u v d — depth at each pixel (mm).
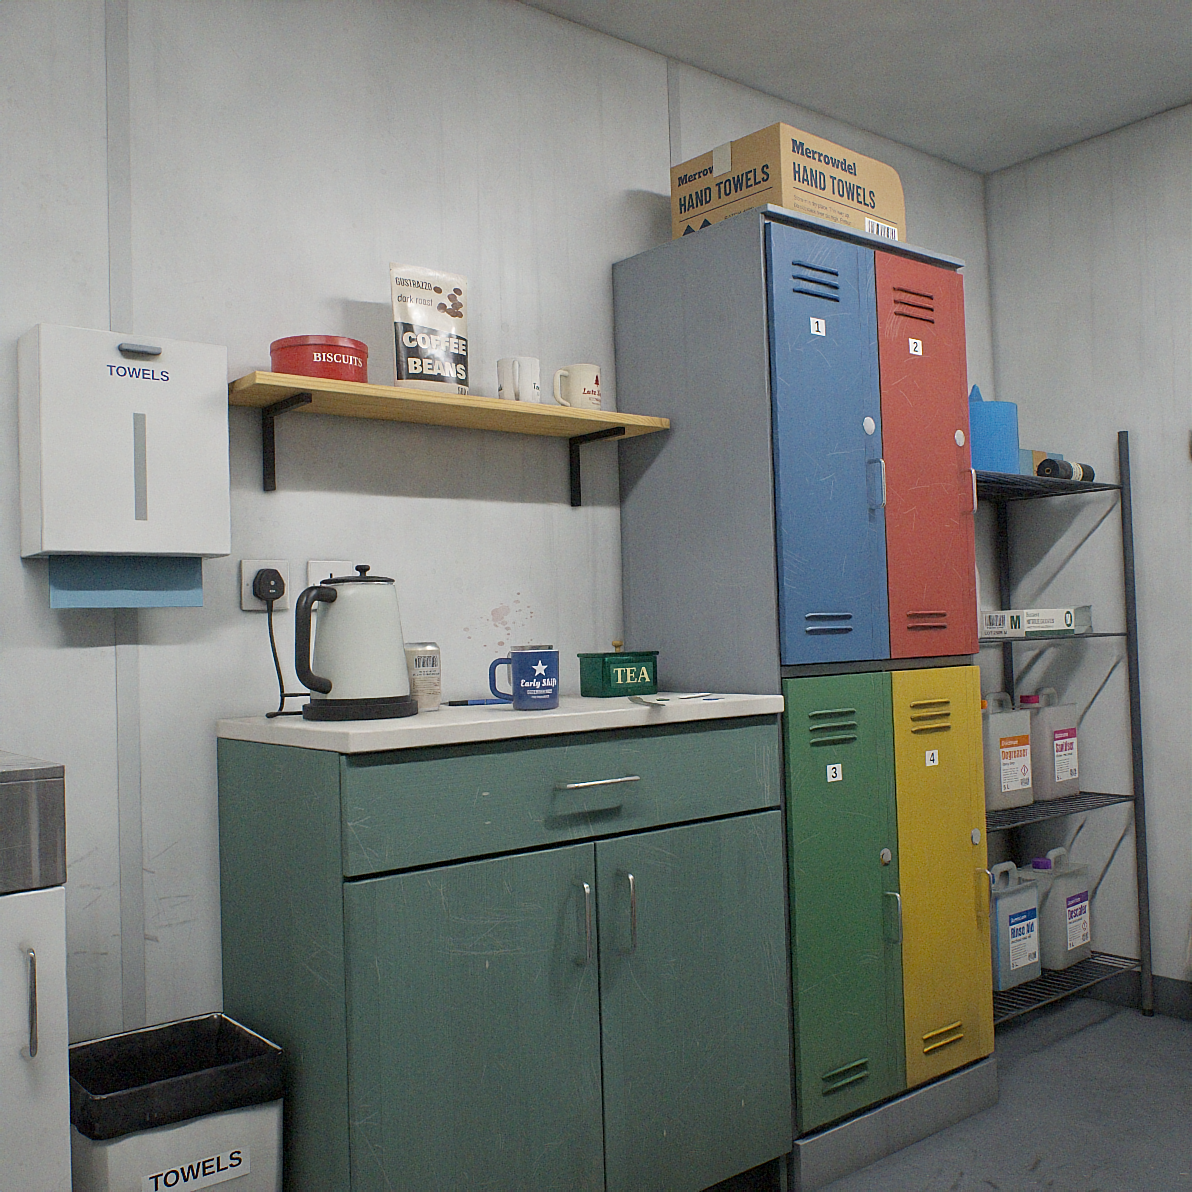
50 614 1831
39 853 1415
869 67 2779
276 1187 1713
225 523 1882
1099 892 3218
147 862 1905
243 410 2039
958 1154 2314
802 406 2255
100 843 1862
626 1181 1908
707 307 2342
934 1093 2416
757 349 2240
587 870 1887
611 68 2594
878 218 2547
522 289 2418
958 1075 2471
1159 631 3090
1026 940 2937
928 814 2441
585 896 1840
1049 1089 2619
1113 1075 2686
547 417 2229
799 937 2186
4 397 1803
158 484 1819
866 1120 2282
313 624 2102
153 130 1963
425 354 2122
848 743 2295
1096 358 3219
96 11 1913
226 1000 1953
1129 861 3153
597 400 2336
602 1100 1892
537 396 2261
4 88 1821
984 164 3393
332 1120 1666
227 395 1894
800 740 2210
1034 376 3360
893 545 2408
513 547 2376
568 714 1859
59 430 1733
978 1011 2520
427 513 2257
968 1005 2499
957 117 3070
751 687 2255
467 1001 1739
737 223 2278
